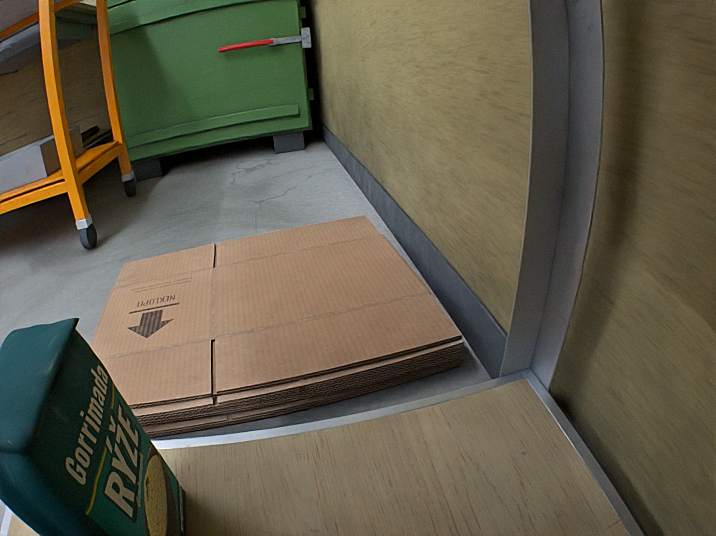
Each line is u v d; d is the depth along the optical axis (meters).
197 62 1.326
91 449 0.140
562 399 0.339
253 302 0.581
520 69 0.317
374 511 0.237
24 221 1.338
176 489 0.231
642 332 0.229
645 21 0.160
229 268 0.674
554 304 0.293
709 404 0.160
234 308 0.570
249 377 0.447
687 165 0.167
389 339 0.488
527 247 0.275
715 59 0.120
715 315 0.159
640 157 0.207
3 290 0.807
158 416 0.412
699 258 0.170
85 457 0.133
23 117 1.742
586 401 0.300
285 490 0.256
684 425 0.181
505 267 0.429
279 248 0.723
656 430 0.209
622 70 0.198
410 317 0.522
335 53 1.153
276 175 1.335
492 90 0.376
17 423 0.103
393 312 0.534
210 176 1.426
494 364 0.475
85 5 1.210
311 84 1.890
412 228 0.726
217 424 0.445
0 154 1.790
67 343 0.150
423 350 0.477
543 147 0.240
